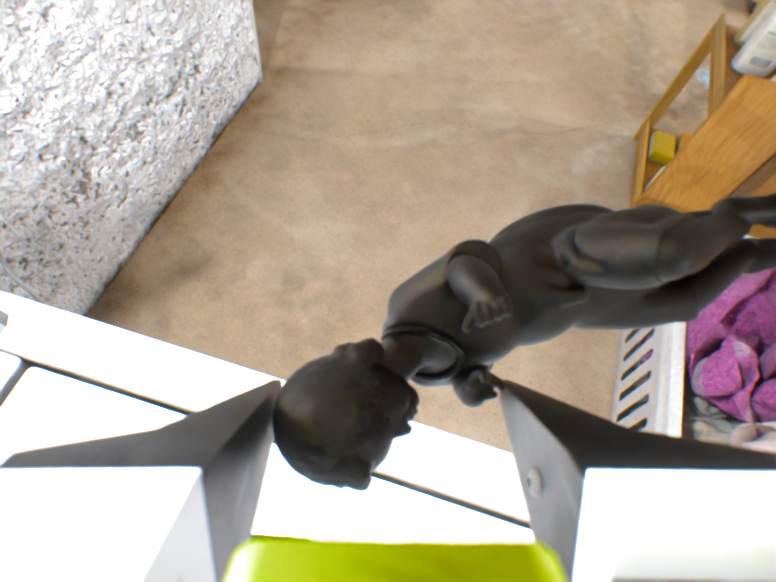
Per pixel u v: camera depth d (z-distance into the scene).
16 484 0.080
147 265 1.514
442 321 0.135
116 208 1.377
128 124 1.317
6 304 0.364
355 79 1.998
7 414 0.328
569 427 0.103
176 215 1.611
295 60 2.023
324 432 0.118
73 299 1.334
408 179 1.767
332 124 1.867
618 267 0.127
